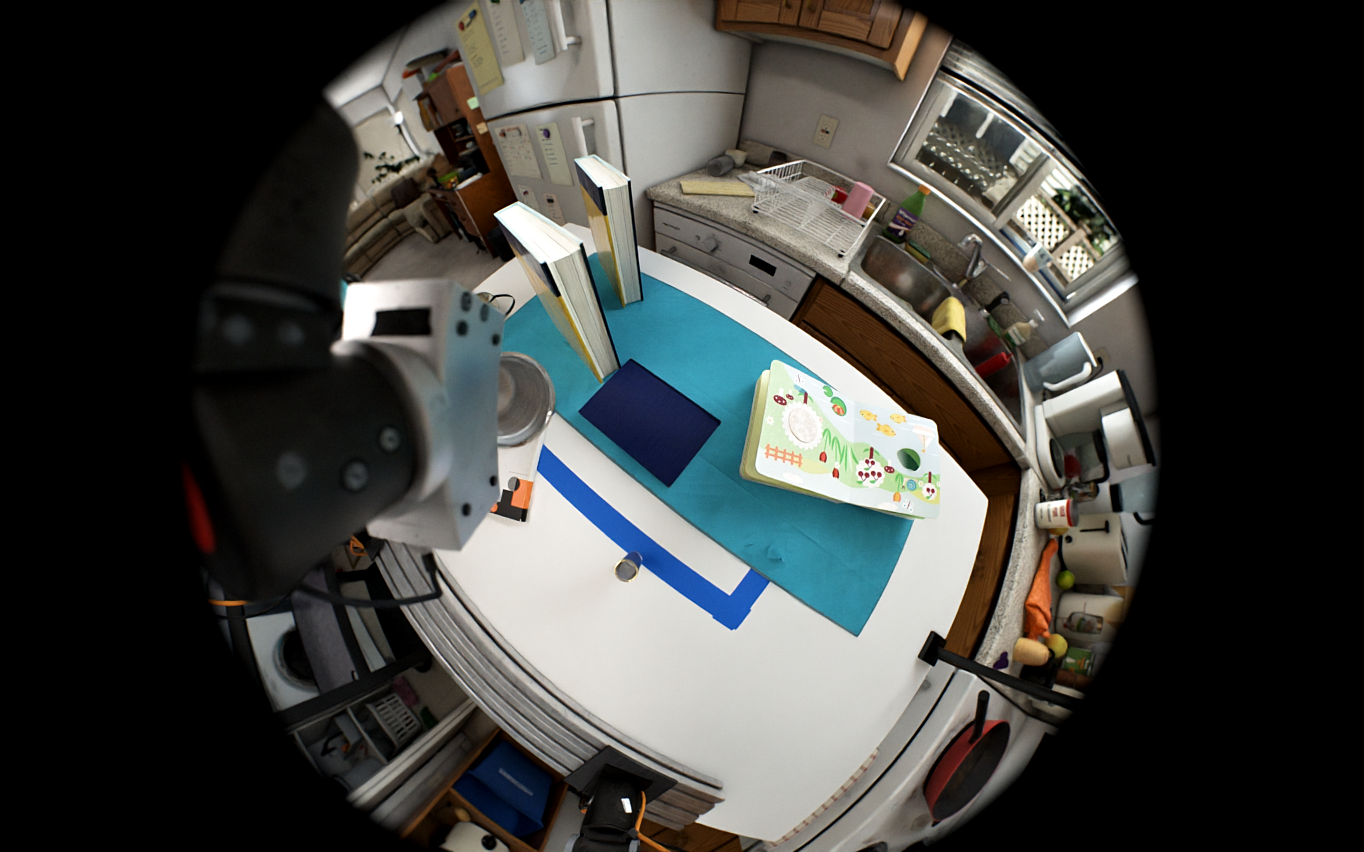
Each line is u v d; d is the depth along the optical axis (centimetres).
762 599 30.9
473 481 10.0
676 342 43.7
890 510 29.9
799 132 52.4
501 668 23.3
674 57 26.9
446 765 44.7
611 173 26.1
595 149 43.8
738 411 39.6
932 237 50.9
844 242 50.4
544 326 45.2
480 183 122.9
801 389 34.9
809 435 33.0
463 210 131.1
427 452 6.0
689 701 25.8
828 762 19.6
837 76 27.9
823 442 33.5
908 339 47.1
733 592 31.3
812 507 34.9
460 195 118.4
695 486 36.0
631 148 46.2
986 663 19.6
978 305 51.9
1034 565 24.5
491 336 10.4
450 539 8.1
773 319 46.1
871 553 32.2
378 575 82.2
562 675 26.7
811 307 64.6
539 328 45.1
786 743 22.2
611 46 19.6
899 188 47.5
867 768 19.5
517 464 35.2
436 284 6.0
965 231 40.9
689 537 33.8
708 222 62.0
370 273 211.2
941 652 22.5
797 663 27.3
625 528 34.1
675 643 29.0
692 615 30.3
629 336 44.1
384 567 26.4
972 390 39.9
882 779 16.4
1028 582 23.5
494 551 32.3
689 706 25.5
